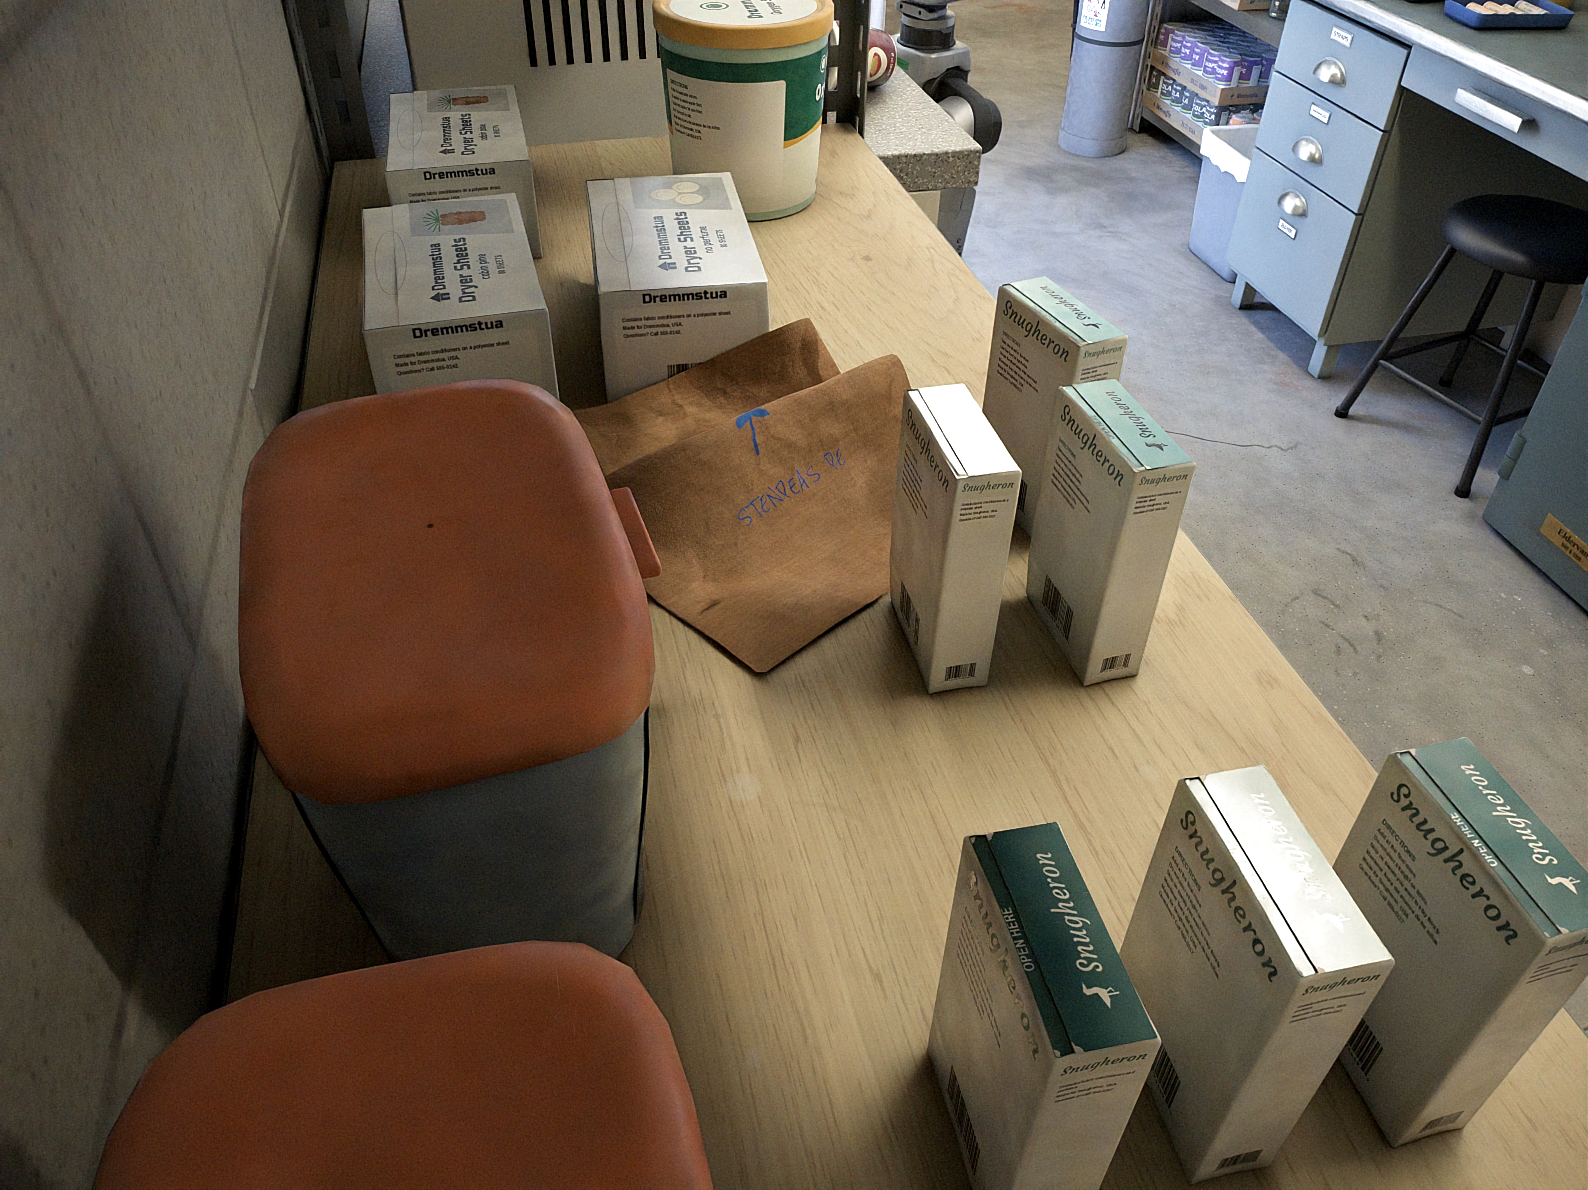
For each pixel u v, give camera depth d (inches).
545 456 14.91
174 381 18.48
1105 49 136.12
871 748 19.12
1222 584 22.38
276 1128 8.40
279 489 14.26
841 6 39.10
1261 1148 13.58
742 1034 15.31
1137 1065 10.78
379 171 37.62
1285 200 100.19
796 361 26.54
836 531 23.37
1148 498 17.81
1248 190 106.51
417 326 24.09
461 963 9.41
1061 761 18.95
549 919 14.27
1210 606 21.89
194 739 16.93
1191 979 13.21
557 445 15.04
